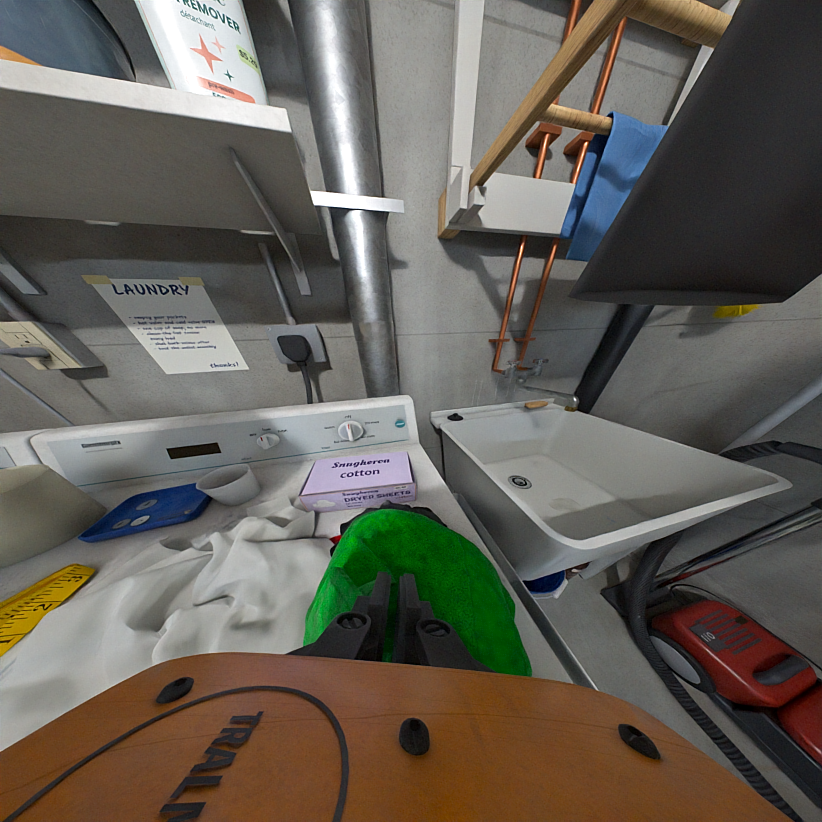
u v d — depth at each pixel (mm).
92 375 468
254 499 324
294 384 587
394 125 361
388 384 547
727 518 608
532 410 781
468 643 144
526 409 794
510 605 182
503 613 153
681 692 533
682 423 658
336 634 54
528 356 720
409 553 191
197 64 194
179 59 190
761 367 509
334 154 306
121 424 363
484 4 313
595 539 289
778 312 476
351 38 255
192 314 445
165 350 471
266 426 396
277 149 215
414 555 190
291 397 608
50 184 249
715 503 340
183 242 383
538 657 155
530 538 353
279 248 418
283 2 279
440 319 575
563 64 198
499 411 784
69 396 482
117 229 357
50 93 162
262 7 278
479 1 281
